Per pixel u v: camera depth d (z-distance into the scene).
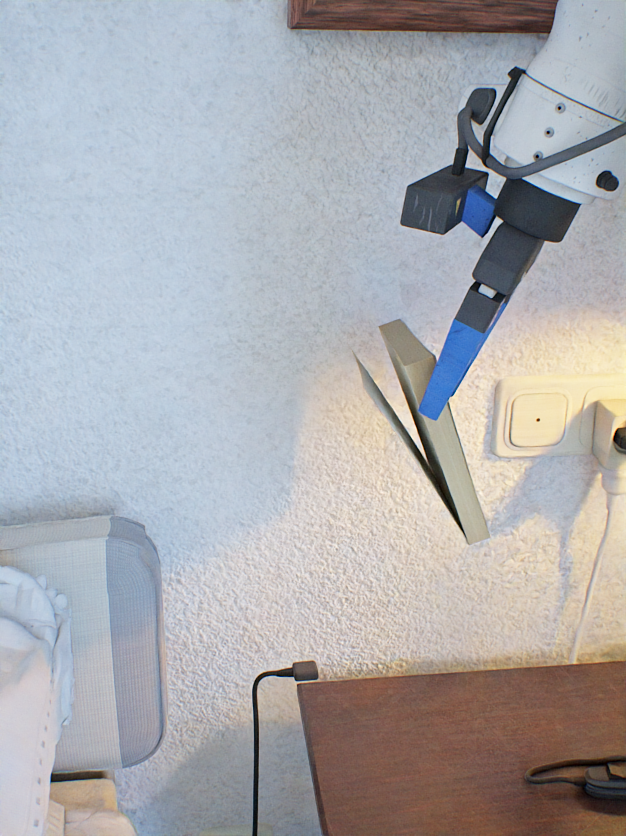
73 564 0.893
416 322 0.957
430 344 0.967
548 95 0.600
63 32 0.820
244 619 1.063
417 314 0.954
